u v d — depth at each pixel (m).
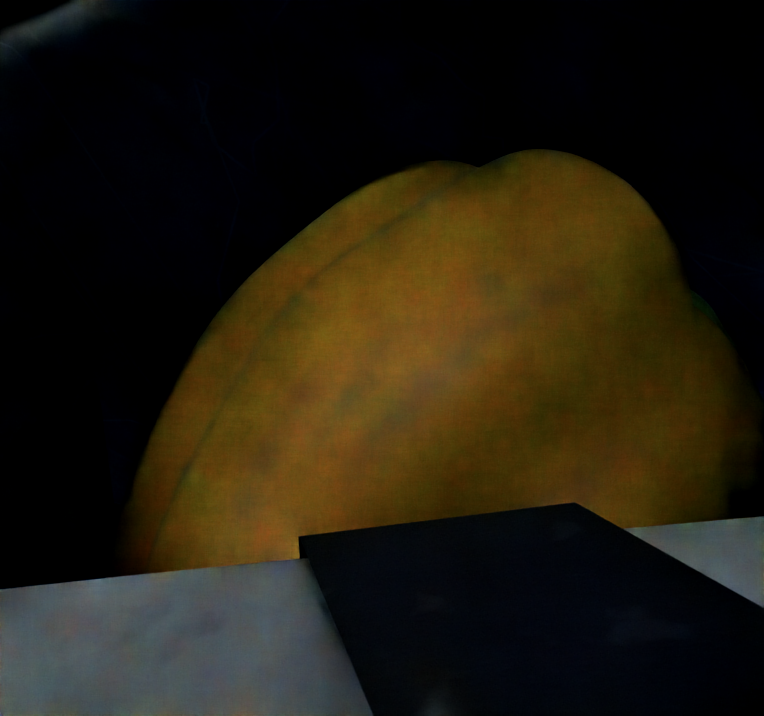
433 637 0.067
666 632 0.064
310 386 0.145
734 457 0.156
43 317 0.245
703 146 0.220
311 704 0.069
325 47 0.219
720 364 0.159
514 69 0.218
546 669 0.060
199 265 0.238
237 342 0.158
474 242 0.149
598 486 0.149
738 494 0.156
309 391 0.144
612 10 0.212
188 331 0.244
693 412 0.155
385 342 0.145
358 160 0.227
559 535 0.088
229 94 0.224
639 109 0.219
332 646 0.076
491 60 0.217
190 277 0.239
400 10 0.215
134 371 0.249
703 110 0.218
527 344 0.146
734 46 0.213
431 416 0.143
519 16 0.214
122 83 0.225
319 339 0.147
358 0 0.215
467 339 0.145
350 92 0.222
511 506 0.146
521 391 0.146
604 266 0.151
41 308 0.245
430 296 0.146
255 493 0.142
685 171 0.222
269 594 0.087
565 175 0.156
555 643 0.064
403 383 0.144
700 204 0.225
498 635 0.066
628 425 0.151
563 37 0.215
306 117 0.224
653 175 0.223
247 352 0.155
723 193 0.223
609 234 0.152
